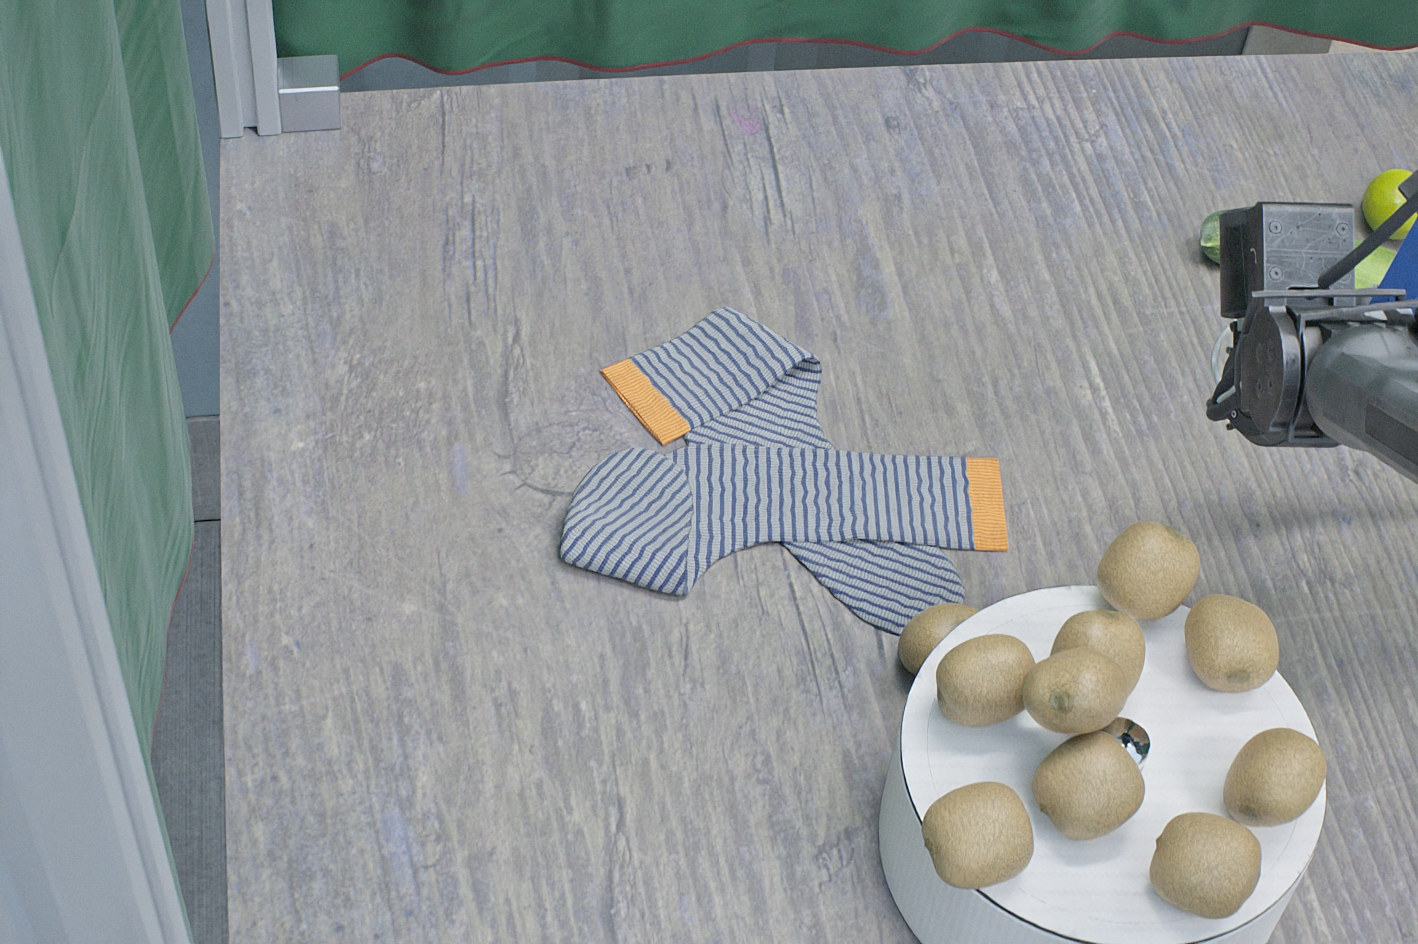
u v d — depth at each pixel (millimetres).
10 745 375
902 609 1224
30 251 658
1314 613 1243
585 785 1144
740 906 1104
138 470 1091
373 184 1423
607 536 1227
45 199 860
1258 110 1526
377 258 1380
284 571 1221
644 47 1498
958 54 1889
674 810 1137
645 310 1364
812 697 1187
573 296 1369
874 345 1357
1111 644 1057
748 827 1133
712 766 1156
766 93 1503
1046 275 1405
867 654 1208
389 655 1189
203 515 2215
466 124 1466
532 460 1282
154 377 1101
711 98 1496
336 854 1109
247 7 1365
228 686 1170
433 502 1258
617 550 1222
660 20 1484
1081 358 1360
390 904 1093
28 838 414
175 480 1168
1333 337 973
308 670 1179
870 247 1412
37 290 667
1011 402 1333
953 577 1241
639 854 1120
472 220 1407
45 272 857
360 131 1456
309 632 1195
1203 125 1511
